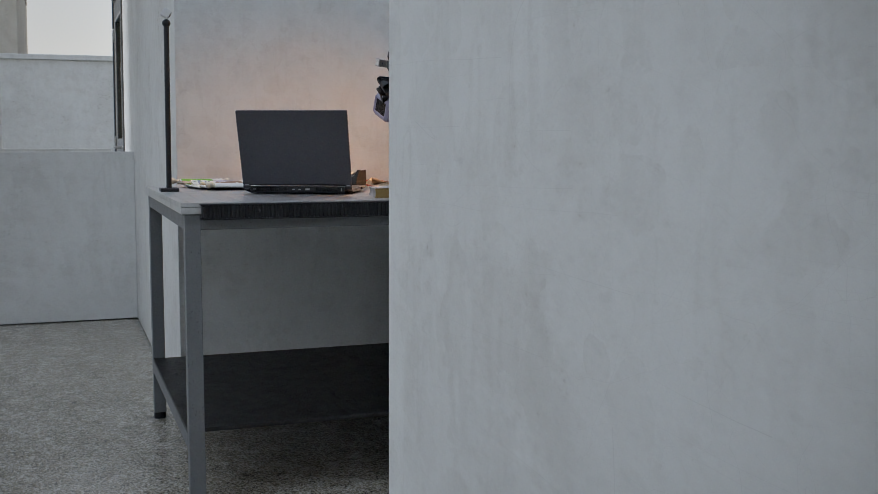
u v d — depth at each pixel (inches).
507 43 42.59
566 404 38.64
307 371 145.52
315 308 166.53
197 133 157.24
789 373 26.74
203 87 156.88
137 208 232.95
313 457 136.26
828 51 25.00
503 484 44.37
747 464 28.49
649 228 32.88
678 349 31.54
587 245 36.75
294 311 165.34
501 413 44.35
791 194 26.46
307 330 166.41
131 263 240.17
